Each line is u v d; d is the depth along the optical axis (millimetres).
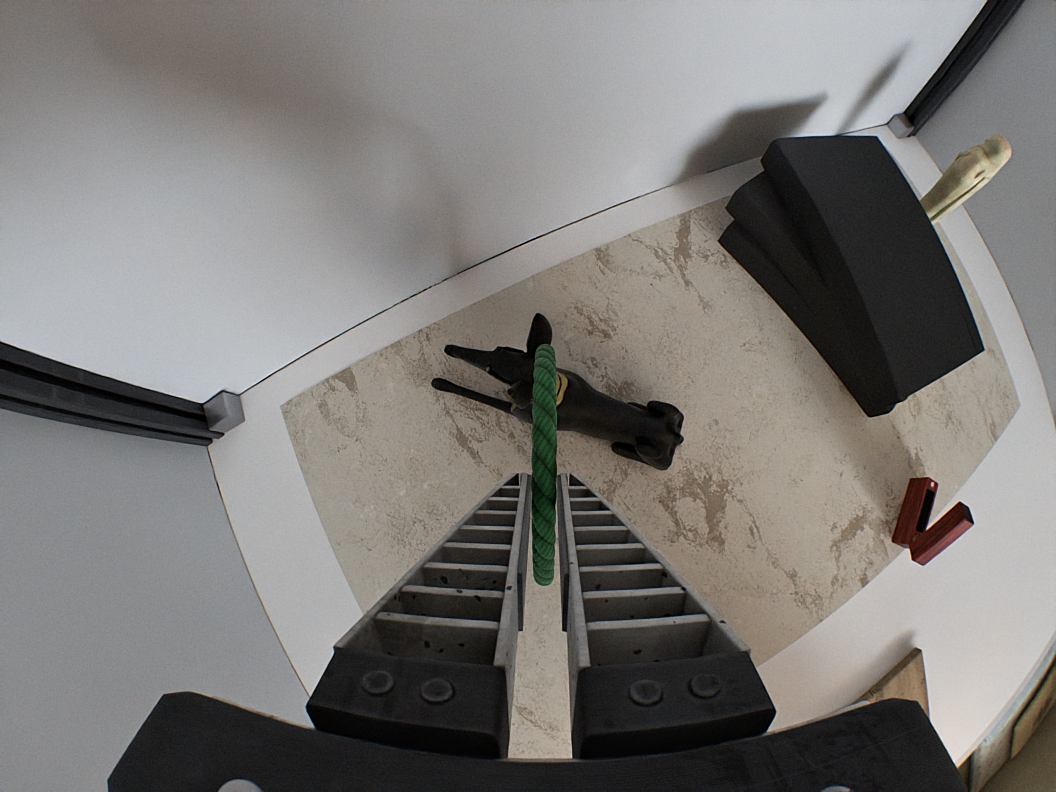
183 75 105
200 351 278
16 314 123
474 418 356
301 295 294
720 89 265
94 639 143
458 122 216
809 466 334
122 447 246
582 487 125
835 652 299
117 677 144
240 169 168
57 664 104
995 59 188
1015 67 165
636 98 251
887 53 246
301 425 362
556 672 314
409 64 164
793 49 231
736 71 248
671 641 63
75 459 191
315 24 120
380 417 360
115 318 191
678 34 200
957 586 295
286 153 177
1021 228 289
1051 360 300
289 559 341
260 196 192
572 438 349
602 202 372
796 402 345
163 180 142
